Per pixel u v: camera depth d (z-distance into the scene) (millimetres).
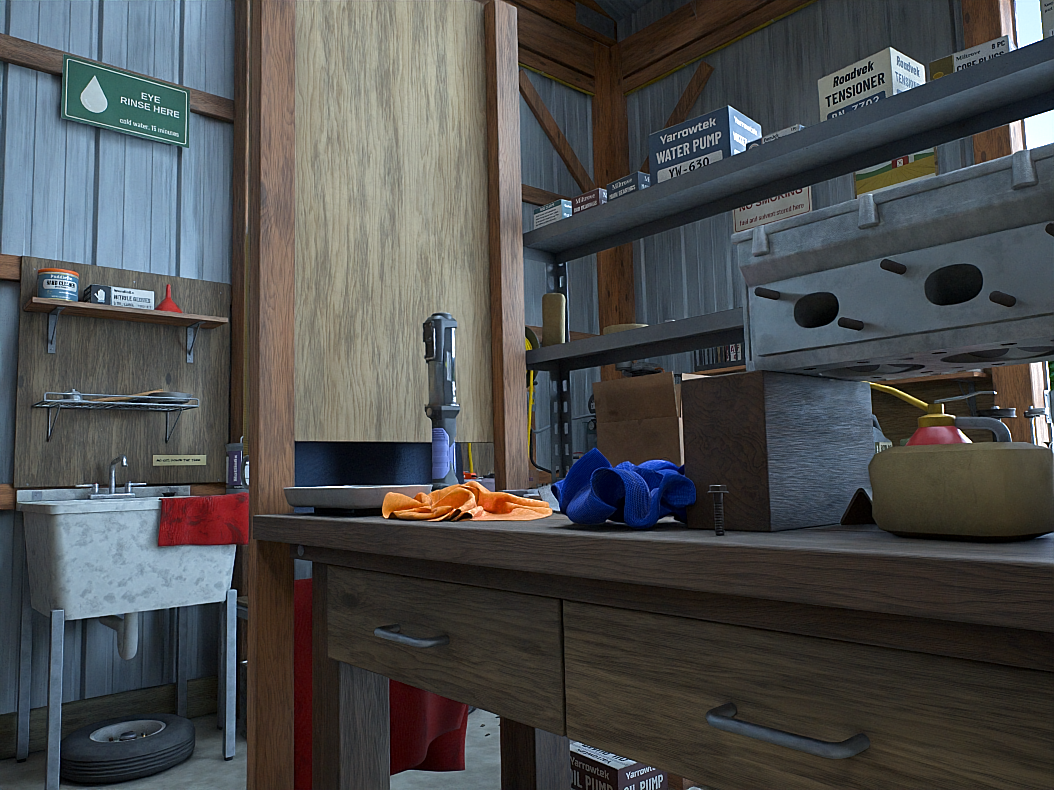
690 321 1385
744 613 619
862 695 564
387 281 1510
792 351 677
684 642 684
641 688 717
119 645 2665
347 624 1129
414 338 1539
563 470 1851
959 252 577
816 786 587
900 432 3540
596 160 4891
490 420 1645
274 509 1286
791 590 547
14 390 2801
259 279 1305
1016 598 443
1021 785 487
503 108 1695
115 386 2968
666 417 1745
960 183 570
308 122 1431
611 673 746
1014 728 491
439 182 1613
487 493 1055
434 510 976
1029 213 543
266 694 1251
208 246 3297
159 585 2500
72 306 2748
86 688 2865
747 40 4306
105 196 3053
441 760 1598
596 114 4912
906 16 3658
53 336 2821
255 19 1364
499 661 871
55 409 2833
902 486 587
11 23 2896
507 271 1661
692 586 610
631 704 726
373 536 973
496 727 2870
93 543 2378
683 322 1397
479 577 874
